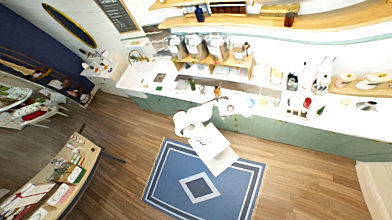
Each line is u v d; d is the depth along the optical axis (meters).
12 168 3.395
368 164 1.679
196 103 1.987
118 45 2.420
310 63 1.433
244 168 2.180
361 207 1.637
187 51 1.805
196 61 1.777
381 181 1.558
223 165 2.268
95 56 2.894
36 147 3.593
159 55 2.250
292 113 1.419
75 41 2.782
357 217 1.611
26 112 3.496
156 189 2.332
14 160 3.517
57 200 1.708
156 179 2.415
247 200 1.951
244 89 1.736
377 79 1.225
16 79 4.727
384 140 1.172
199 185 2.221
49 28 2.726
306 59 1.414
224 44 1.469
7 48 2.687
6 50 2.683
